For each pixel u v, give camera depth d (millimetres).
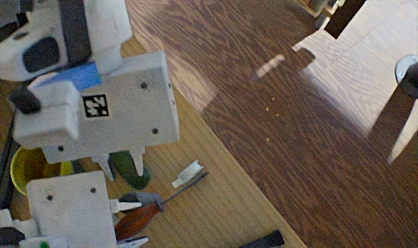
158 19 1596
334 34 1437
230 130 1480
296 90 1517
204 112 1498
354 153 1454
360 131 1475
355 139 1467
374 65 1541
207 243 621
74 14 247
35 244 222
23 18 296
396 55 1553
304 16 1596
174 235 625
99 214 357
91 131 322
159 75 304
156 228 628
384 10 1605
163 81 307
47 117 191
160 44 1568
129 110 316
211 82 1527
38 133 187
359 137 1469
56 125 188
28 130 188
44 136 190
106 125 320
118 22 285
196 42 1569
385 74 1532
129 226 396
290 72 1535
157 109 319
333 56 1551
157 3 1615
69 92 200
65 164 565
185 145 661
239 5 1609
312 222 1394
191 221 630
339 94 1512
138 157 362
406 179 1427
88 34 263
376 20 1593
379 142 1463
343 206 1406
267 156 1455
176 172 650
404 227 1382
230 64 1544
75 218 342
